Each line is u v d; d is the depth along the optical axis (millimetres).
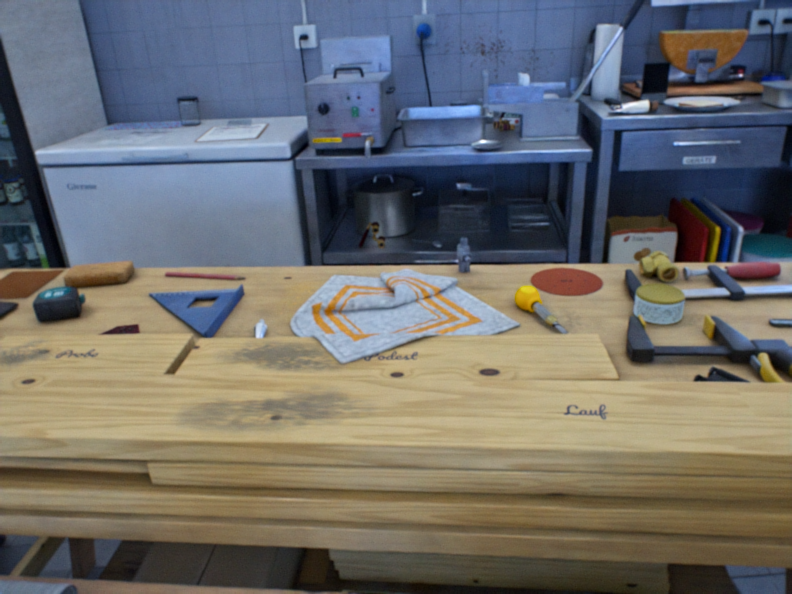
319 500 620
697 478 584
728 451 572
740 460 573
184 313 1069
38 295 1090
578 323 983
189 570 1028
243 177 2262
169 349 917
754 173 2744
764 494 584
